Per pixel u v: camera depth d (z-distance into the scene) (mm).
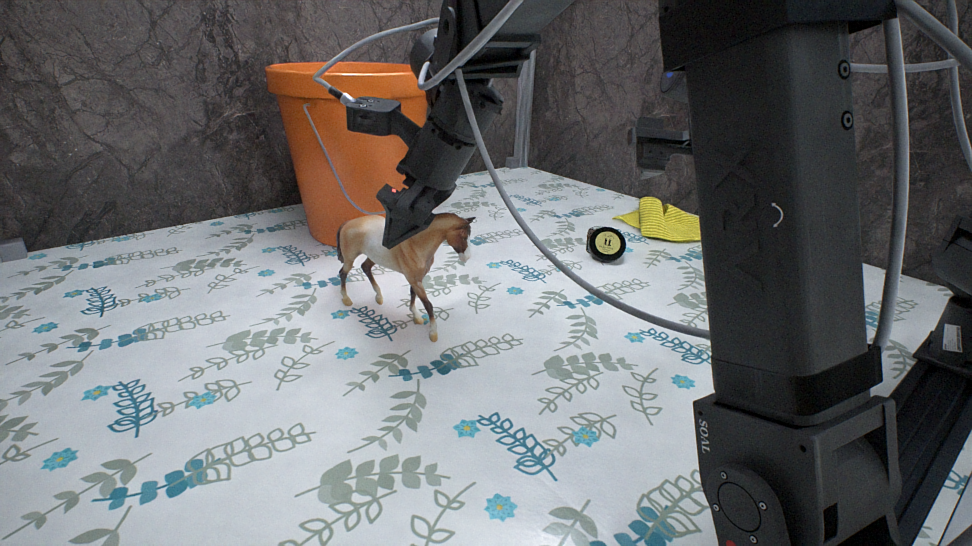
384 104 521
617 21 1089
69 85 770
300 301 686
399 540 369
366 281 745
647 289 744
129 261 787
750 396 235
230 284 726
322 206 816
